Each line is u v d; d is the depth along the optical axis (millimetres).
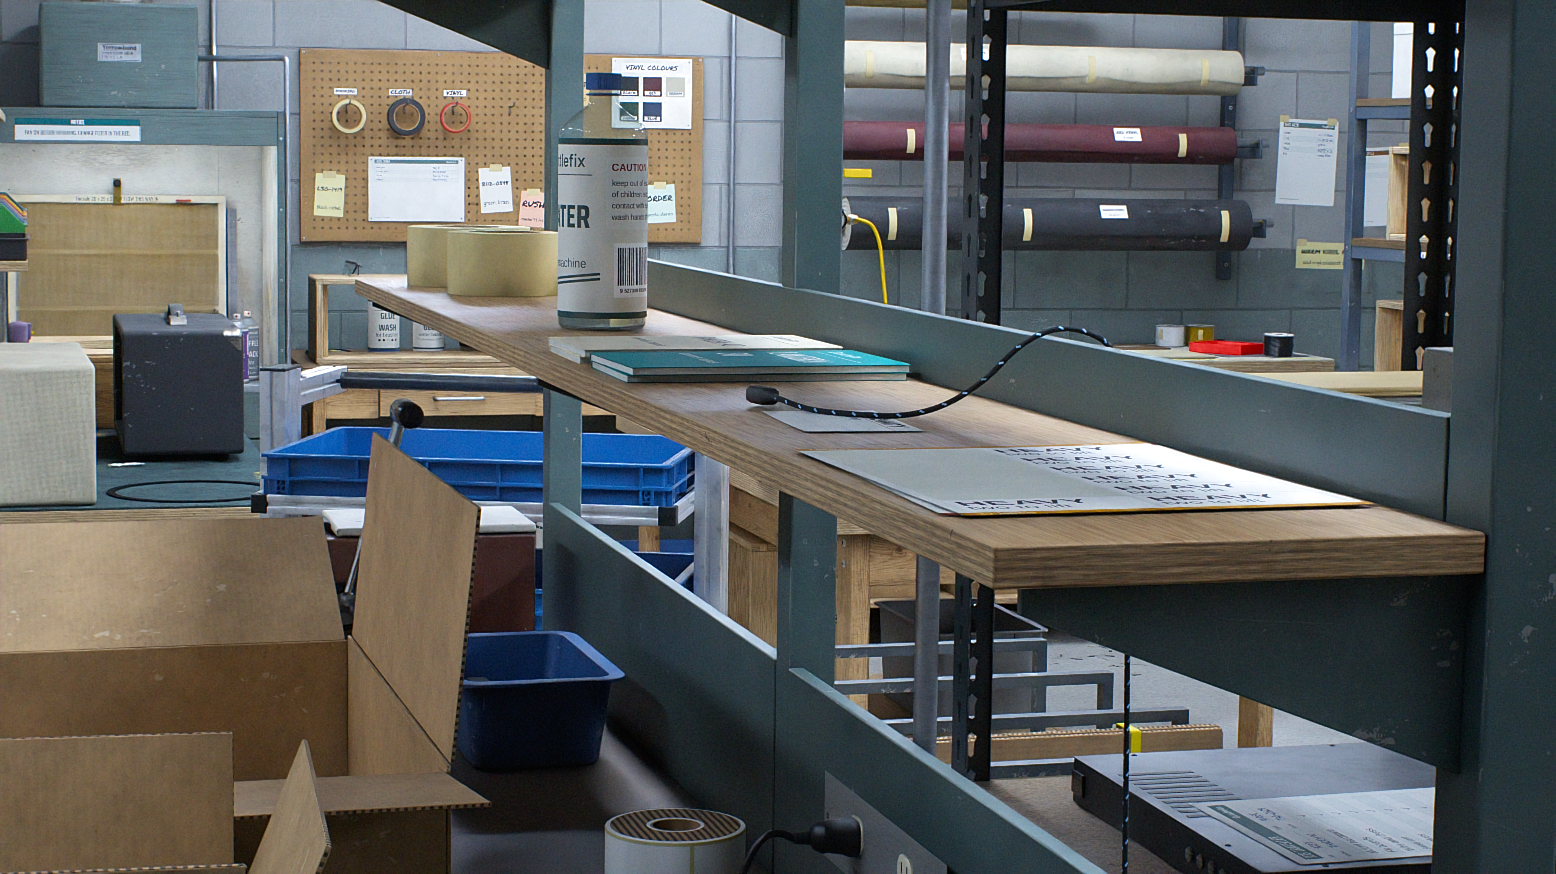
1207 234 8797
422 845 2181
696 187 8698
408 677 2407
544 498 3561
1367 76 7408
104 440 5813
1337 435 1407
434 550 2338
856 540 5188
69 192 8019
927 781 2058
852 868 2119
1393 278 9420
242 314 8193
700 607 2747
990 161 2635
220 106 8295
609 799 2767
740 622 6907
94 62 7652
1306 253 9320
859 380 2039
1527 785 1281
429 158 8454
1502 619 1268
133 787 1848
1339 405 1404
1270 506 1330
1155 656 1243
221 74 8286
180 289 8088
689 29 8661
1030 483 1410
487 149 8506
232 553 2837
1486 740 1273
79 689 2677
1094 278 9122
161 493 4954
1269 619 1257
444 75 8445
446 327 2731
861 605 5204
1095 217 8689
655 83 8619
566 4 3471
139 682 2693
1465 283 1281
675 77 8634
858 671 5217
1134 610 1238
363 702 2643
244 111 7632
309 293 8038
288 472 3892
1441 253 2773
